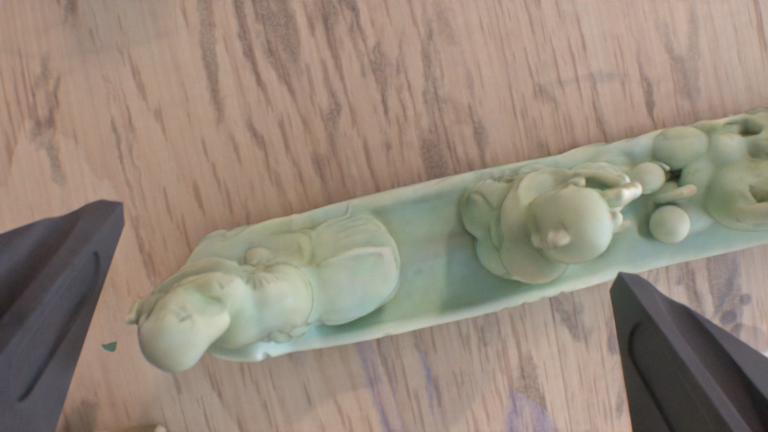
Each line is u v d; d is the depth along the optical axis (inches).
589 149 5.48
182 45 5.44
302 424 5.72
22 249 3.40
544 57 5.77
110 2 5.35
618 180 4.45
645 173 5.21
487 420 5.90
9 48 5.28
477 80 5.72
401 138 5.68
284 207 5.60
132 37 5.39
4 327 2.72
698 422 3.32
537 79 5.78
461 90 5.71
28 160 5.35
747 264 6.10
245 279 3.77
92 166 5.41
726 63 5.97
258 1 5.49
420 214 5.37
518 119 5.78
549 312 5.90
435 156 5.72
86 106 5.38
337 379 5.73
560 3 5.76
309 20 5.54
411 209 5.34
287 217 5.13
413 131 5.68
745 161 5.12
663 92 5.91
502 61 5.73
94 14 5.34
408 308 5.36
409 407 5.81
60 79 5.34
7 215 5.35
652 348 3.92
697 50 5.93
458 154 5.74
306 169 5.61
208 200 5.53
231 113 5.51
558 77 5.80
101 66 5.37
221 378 5.62
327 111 5.60
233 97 5.51
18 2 5.27
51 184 5.38
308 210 5.63
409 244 5.41
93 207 3.91
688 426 3.40
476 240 5.32
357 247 4.76
